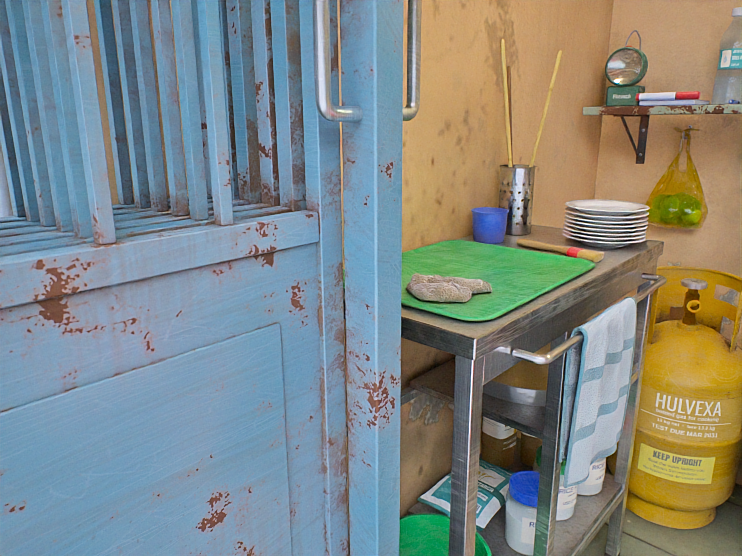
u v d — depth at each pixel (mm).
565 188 1506
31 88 447
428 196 1065
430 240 1094
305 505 610
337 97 533
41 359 388
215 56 441
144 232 458
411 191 1024
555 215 1489
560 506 1113
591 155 1596
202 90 635
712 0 1377
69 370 403
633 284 1030
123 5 520
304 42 512
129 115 543
